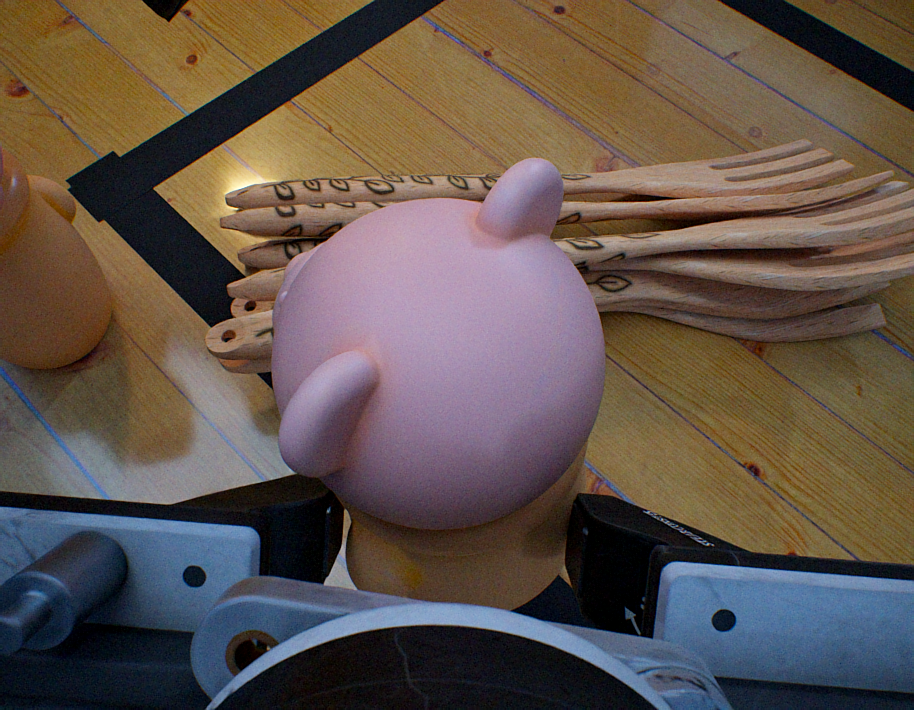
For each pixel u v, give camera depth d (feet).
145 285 1.138
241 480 1.000
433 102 1.324
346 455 0.348
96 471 1.002
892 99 1.349
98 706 0.277
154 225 1.188
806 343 1.114
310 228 1.067
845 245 0.999
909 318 1.138
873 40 1.420
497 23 1.421
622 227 1.206
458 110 1.316
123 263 1.155
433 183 1.151
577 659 0.202
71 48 1.367
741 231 0.965
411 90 1.336
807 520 0.991
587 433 0.385
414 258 0.349
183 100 1.314
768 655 0.294
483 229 0.360
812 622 0.291
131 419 1.037
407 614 0.211
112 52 1.365
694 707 0.221
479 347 0.332
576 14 1.437
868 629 0.291
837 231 0.922
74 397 1.051
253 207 1.162
